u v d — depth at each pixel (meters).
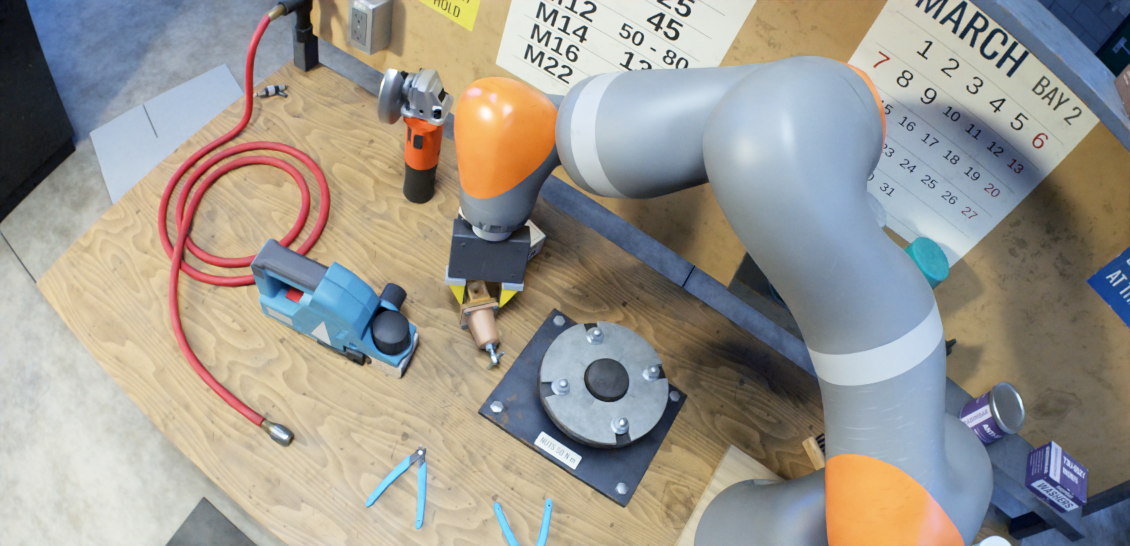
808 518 0.726
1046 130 0.555
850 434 0.544
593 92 0.610
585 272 1.104
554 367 0.881
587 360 0.899
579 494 0.909
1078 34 3.961
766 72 0.467
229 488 0.774
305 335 0.918
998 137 0.601
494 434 0.923
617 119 0.583
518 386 0.957
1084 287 0.646
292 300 0.888
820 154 0.432
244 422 0.826
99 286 0.847
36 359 1.474
